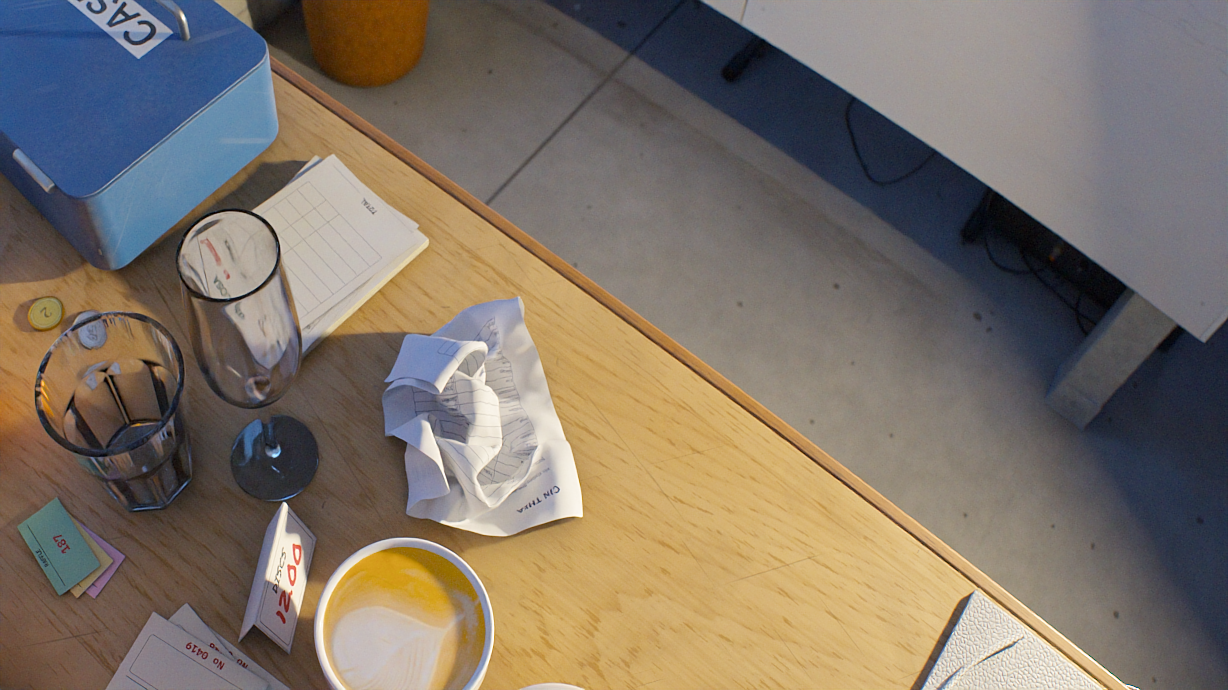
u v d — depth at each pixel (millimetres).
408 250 794
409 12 1940
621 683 650
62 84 763
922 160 2006
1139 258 1422
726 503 706
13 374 755
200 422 737
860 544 690
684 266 1886
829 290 1862
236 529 700
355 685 594
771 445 726
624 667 655
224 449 727
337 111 867
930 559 684
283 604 654
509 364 738
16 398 746
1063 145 1408
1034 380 1773
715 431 731
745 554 689
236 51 775
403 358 720
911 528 695
